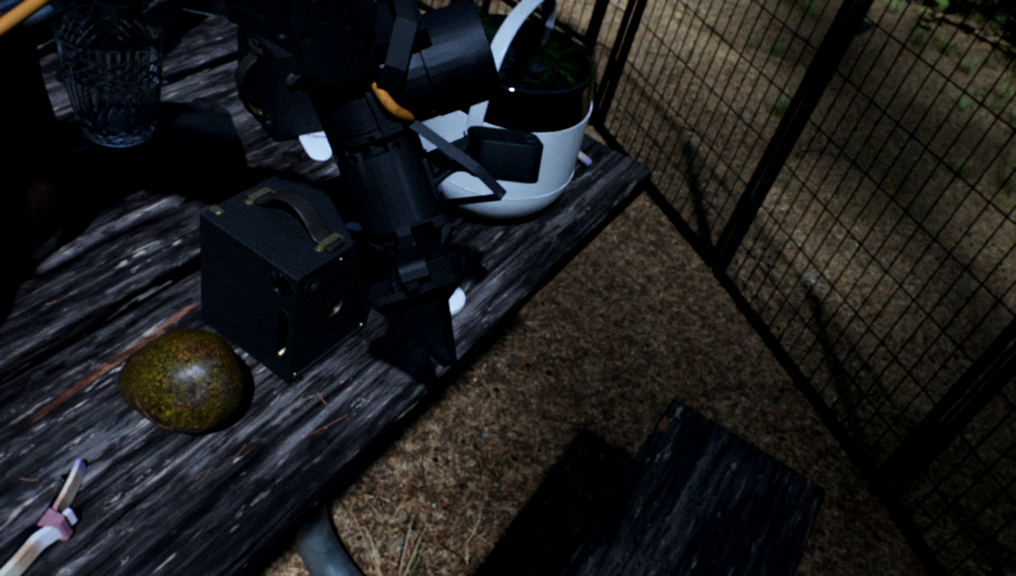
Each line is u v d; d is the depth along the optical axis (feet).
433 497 4.933
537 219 2.963
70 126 2.764
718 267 7.108
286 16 1.485
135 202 2.563
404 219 1.739
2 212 2.087
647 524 3.366
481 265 2.694
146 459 1.935
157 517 1.840
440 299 1.756
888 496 5.642
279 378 2.187
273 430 2.066
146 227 2.493
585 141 3.441
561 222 2.982
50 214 2.208
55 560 1.728
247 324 2.151
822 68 5.945
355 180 1.718
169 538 1.812
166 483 1.903
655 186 7.837
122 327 2.208
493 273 2.689
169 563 1.772
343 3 1.458
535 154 1.738
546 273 2.774
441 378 2.357
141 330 2.211
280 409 2.116
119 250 2.401
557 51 2.723
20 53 2.011
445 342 1.813
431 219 1.744
